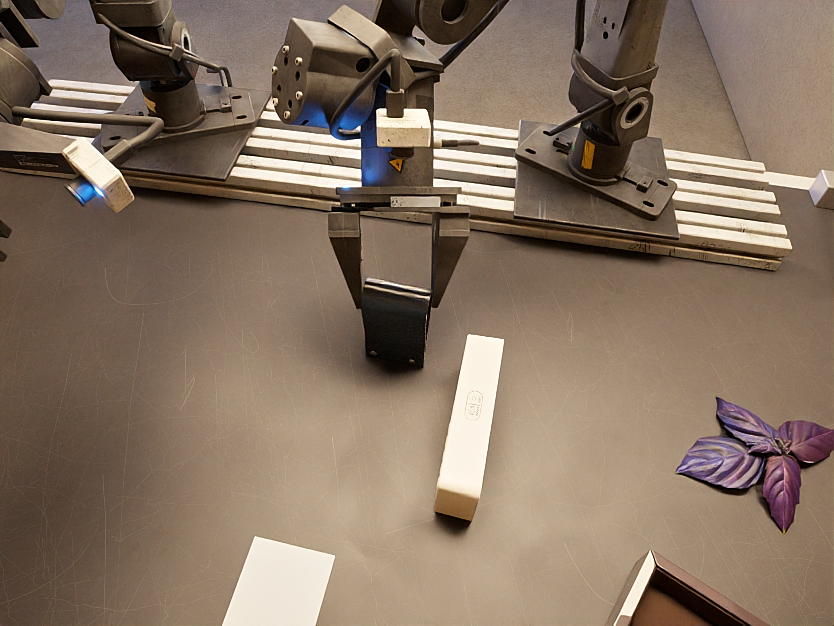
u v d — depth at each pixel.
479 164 0.765
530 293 0.682
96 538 0.497
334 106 0.448
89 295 0.656
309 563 0.492
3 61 0.357
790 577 0.498
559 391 0.604
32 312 0.639
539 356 0.629
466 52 2.467
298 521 0.514
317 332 0.637
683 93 2.348
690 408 0.597
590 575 0.496
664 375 0.621
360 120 0.471
